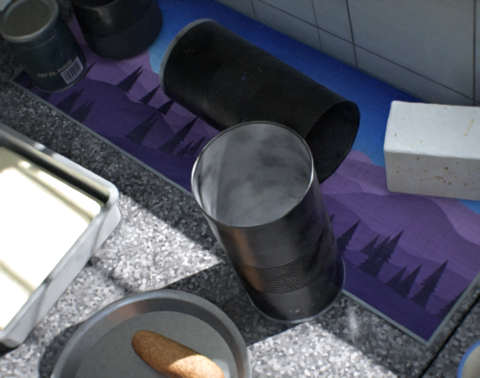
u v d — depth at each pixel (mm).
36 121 1078
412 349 830
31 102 1096
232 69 920
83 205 955
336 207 924
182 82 954
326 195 934
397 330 843
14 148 1037
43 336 922
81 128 1057
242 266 781
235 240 730
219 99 923
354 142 961
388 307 855
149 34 1071
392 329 844
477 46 838
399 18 887
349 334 851
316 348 851
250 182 825
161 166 1000
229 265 918
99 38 1056
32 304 889
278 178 826
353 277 879
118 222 968
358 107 910
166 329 892
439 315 840
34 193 978
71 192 968
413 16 869
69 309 932
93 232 934
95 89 1082
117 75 1086
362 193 926
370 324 852
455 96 927
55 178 983
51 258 929
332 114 952
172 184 984
